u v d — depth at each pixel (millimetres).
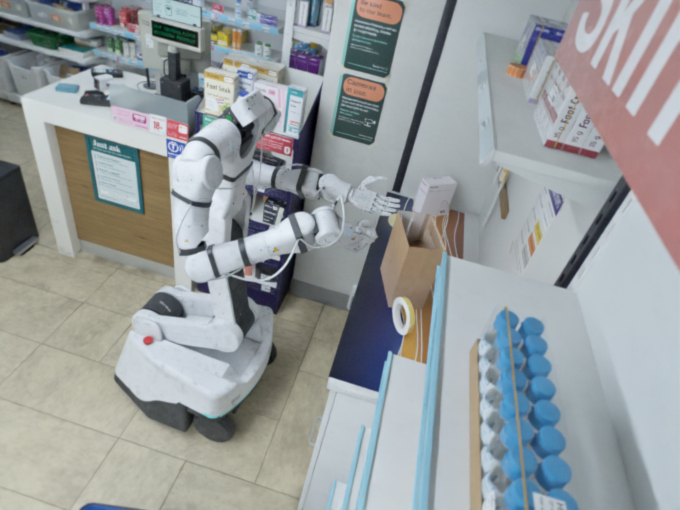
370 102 2058
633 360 635
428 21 1823
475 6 1722
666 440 531
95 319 2436
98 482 1827
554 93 943
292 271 2816
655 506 519
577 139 903
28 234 2746
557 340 752
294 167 2101
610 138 407
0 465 1812
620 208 782
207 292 2716
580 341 760
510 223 1596
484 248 1877
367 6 1841
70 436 1946
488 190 2125
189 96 2252
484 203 2140
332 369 1343
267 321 2141
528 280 867
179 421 1961
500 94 1153
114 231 2639
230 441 2052
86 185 2488
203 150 1219
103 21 3561
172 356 1897
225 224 1517
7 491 1747
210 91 2000
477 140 2005
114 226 2615
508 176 1825
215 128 1287
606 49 478
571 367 710
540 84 1112
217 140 1260
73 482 1811
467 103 1927
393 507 804
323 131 2190
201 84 3958
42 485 1784
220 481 1912
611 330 711
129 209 2500
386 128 2111
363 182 1696
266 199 2302
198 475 1915
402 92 2003
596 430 626
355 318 1520
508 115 1035
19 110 4020
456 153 2060
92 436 1962
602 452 600
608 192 878
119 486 1829
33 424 1957
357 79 2014
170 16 2008
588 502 543
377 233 1927
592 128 886
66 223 2606
